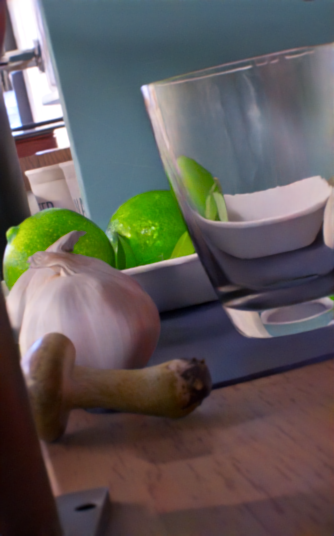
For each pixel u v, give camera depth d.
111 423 0.398
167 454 0.342
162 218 0.663
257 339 0.479
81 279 0.438
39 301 0.441
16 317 0.516
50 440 0.385
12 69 1.240
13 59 1.236
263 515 0.269
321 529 0.251
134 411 0.383
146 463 0.338
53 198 1.017
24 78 4.277
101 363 0.433
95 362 0.432
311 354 0.425
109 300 0.431
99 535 0.273
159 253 0.661
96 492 0.302
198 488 0.302
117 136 0.792
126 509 0.298
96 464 0.349
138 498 0.305
